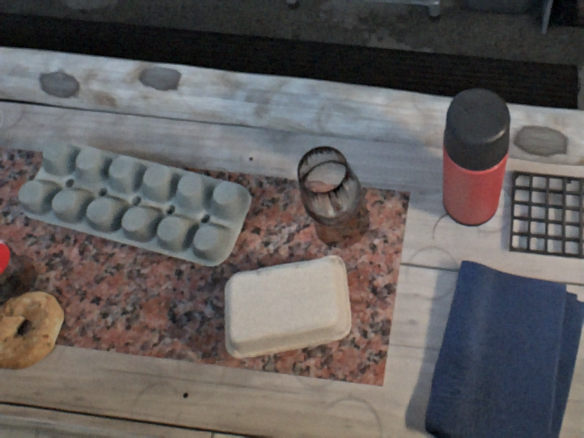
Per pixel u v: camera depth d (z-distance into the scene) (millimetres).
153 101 1001
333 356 855
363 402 830
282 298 825
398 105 983
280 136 1019
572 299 875
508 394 815
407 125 977
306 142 1013
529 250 913
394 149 1006
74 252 927
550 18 2254
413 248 928
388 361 854
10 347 840
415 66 2157
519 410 805
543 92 2103
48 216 899
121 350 861
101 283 905
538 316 861
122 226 863
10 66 1025
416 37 2220
